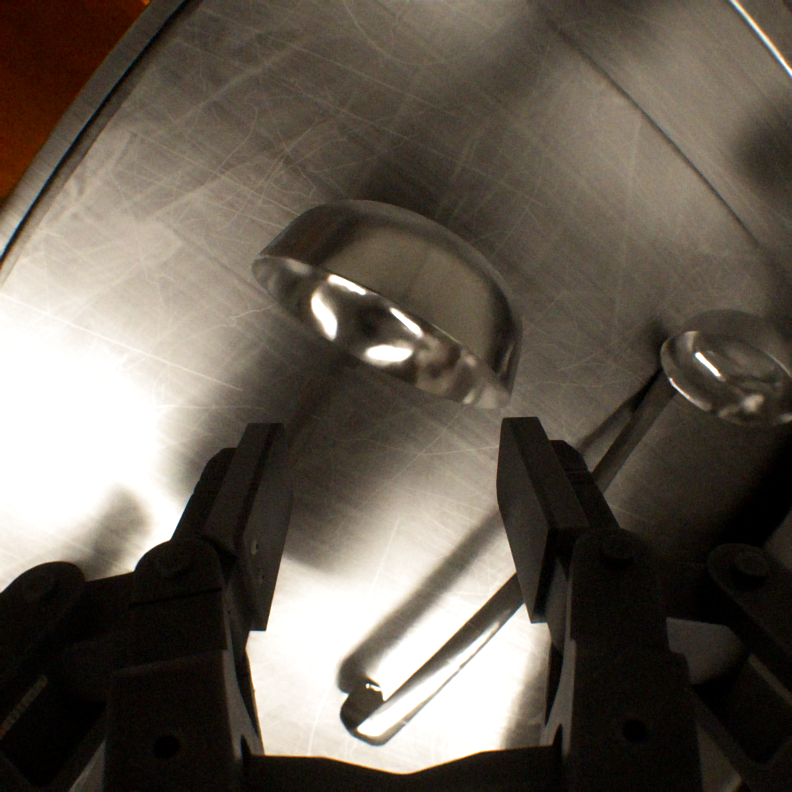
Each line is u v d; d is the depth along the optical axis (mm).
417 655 249
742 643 64
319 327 204
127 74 176
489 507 239
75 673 63
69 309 190
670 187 225
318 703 245
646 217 226
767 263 243
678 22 156
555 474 90
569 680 52
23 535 203
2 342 187
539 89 206
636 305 233
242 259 199
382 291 124
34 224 180
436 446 229
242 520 80
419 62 196
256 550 82
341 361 211
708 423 254
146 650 56
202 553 72
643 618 60
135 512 211
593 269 226
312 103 192
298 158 196
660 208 226
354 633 240
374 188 203
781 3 136
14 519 201
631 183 222
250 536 81
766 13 135
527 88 205
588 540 74
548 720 63
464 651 222
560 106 209
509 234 216
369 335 210
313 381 209
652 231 228
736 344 223
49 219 182
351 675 245
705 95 179
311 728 248
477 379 191
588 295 228
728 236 236
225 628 60
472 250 141
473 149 207
